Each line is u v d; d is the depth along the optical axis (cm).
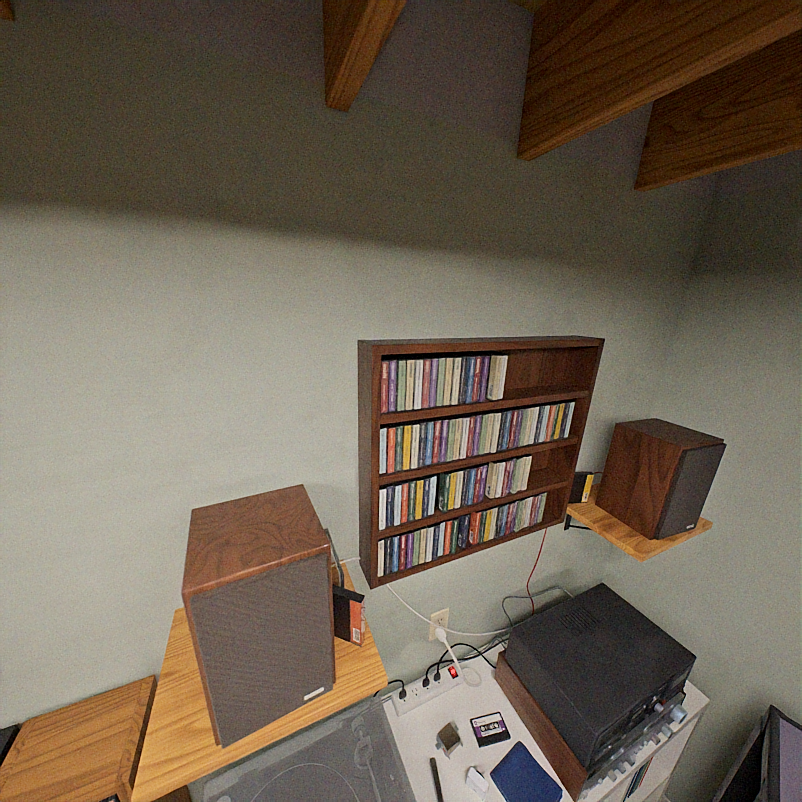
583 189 77.0
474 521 84.7
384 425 65.4
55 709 61.8
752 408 94.2
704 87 69.1
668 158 76.0
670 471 82.8
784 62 58.9
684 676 90.6
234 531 46.7
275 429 63.4
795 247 83.9
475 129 62.3
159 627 65.6
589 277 86.2
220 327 54.5
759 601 96.9
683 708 89.6
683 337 107.5
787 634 92.2
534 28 60.5
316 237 56.5
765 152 62.2
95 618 60.0
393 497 71.1
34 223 42.4
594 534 128.2
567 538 120.6
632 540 88.8
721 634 106.0
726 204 94.9
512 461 83.3
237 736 45.2
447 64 57.1
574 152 73.0
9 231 41.7
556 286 82.4
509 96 63.2
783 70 59.1
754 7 35.5
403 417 64.5
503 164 66.8
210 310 53.2
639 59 45.8
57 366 47.5
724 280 97.0
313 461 68.8
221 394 57.6
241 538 45.3
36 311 44.9
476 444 76.0
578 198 77.1
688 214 95.1
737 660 102.9
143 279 48.6
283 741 90.1
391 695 100.1
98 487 54.0
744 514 98.0
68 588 56.6
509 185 68.7
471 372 68.8
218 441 59.7
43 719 58.9
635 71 46.4
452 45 56.5
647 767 105.2
